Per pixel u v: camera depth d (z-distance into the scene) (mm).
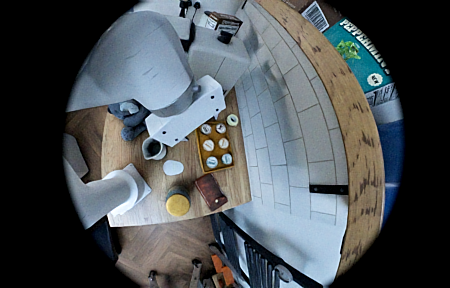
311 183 240
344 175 164
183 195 267
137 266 543
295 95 273
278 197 344
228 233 545
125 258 514
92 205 74
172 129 154
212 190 406
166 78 73
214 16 260
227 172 458
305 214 243
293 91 276
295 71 255
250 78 456
